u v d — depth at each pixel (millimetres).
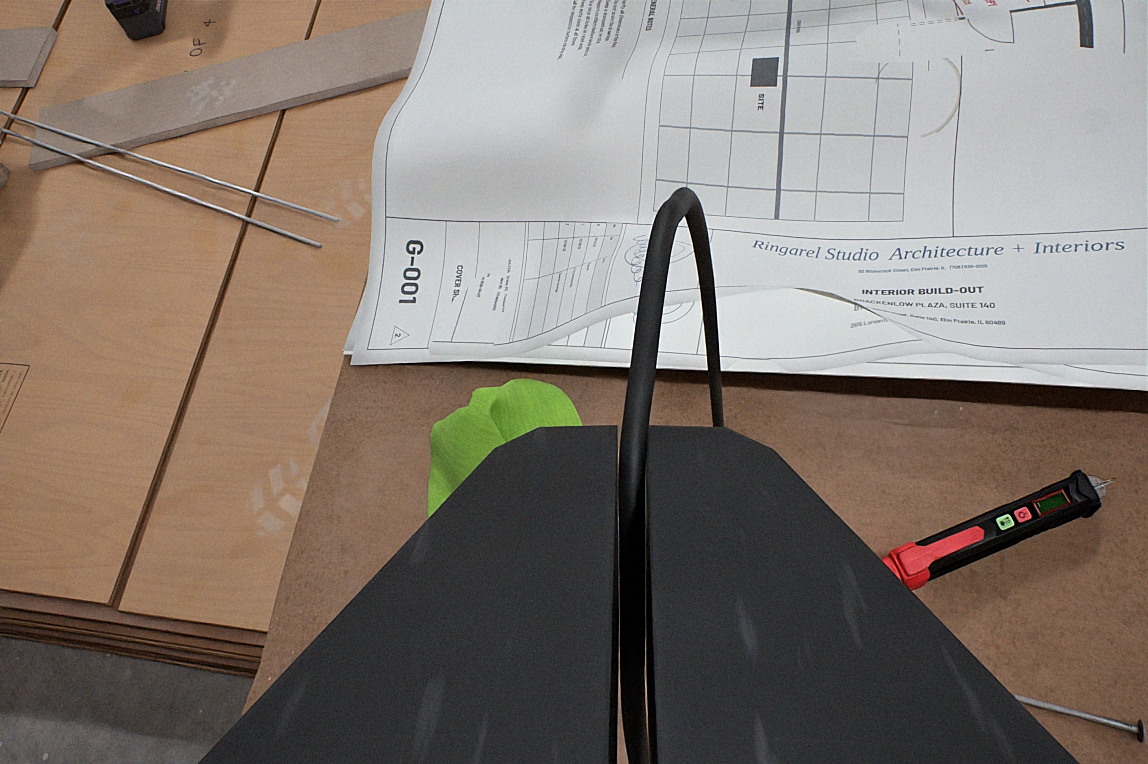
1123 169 581
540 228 678
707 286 170
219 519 1242
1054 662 497
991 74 609
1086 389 553
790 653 68
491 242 687
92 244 1512
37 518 1307
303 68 1559
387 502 624
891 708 63
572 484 90
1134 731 472
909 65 623
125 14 1656
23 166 1626
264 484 1250
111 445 1333
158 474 1303
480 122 682
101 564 1253
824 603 73
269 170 1498
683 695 64
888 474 557
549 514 86
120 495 1293
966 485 545
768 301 614
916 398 573
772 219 640
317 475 645
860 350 554
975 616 514
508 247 682
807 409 586
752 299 618
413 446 638
